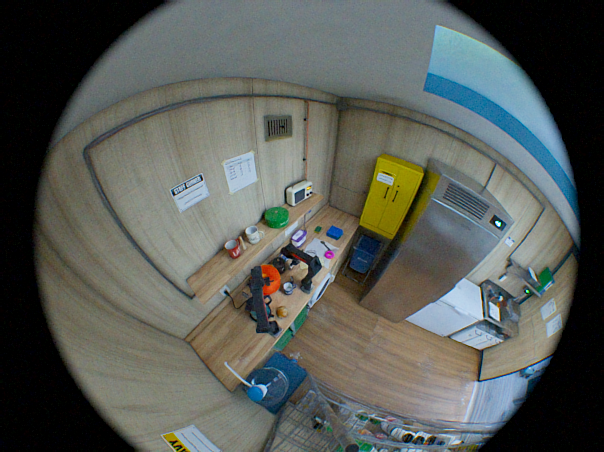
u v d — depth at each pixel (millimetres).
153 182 413
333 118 1306
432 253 959
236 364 802
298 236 1595
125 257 377
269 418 568
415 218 1032
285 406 856
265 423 482
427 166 1106
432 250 947
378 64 275
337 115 1337
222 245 909
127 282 396
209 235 792
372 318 1885
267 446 246
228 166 709
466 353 1162
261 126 744
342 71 425
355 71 397
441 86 301
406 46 122
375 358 1474
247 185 885
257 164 872
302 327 1815
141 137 283
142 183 370
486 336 884
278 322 1074
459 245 775
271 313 1124
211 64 240
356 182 1766
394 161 1159
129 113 186
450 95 302
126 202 332
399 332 1693
